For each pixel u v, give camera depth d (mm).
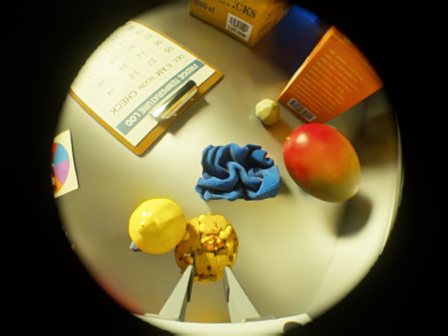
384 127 297
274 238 250
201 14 318
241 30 313
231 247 200
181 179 240
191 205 234
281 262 243
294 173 230
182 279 99
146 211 153
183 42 303
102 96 234
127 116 237
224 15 298
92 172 212
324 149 199
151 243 146
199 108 274
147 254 205
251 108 298
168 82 266
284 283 236
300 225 265
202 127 267
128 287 188
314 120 302
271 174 221
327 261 261
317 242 265
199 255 185
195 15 326
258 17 270
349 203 298
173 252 214
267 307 221
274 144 291
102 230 198
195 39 311
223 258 192
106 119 228
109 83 242
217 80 293
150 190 226
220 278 191
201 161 223
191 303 201
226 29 327
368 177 285
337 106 247
